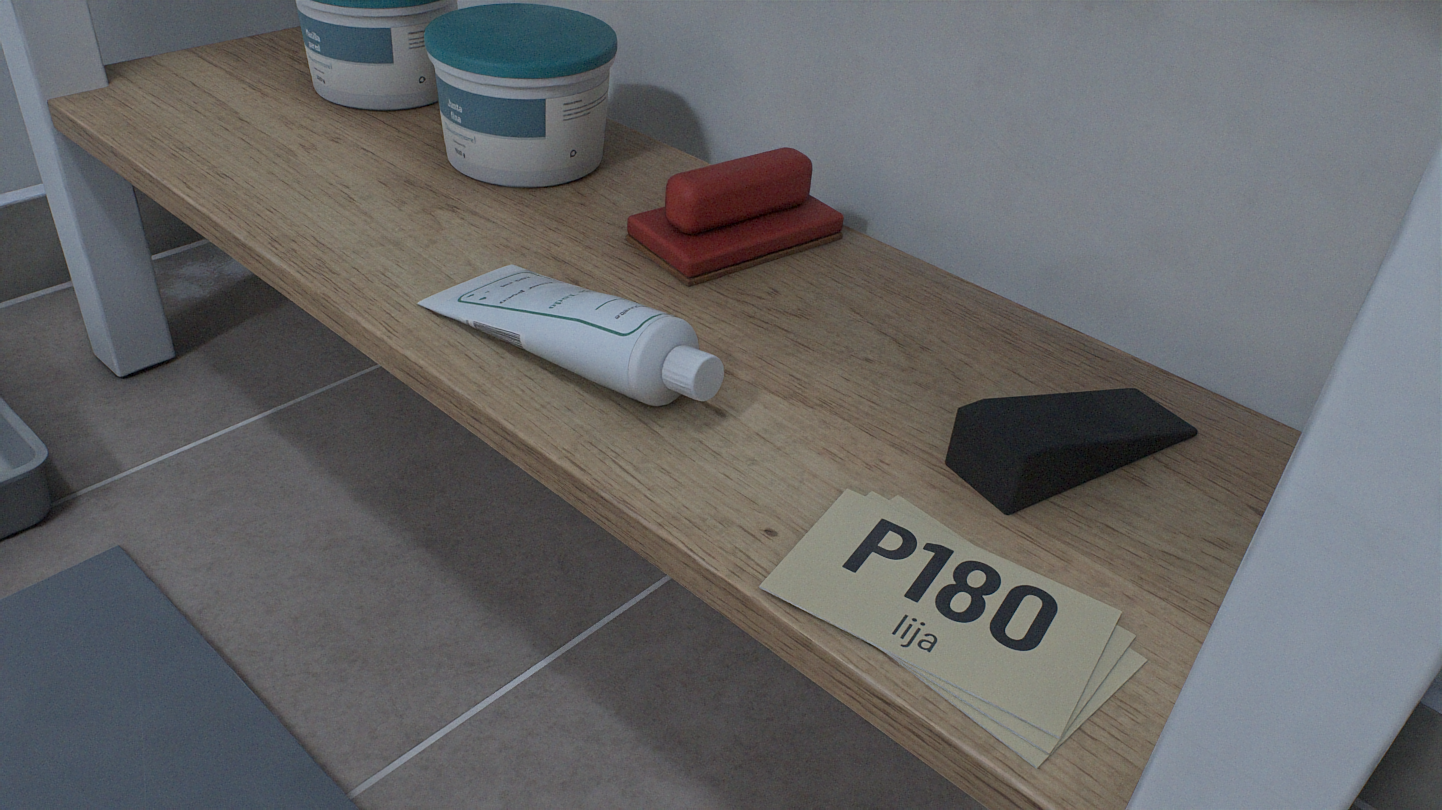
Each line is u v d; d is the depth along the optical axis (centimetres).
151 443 80.3
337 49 72.8
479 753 61.3
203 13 95.5
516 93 63.6
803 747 63.2
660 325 48.0
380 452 81.3
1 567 69.8
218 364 88.6
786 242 62.4
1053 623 41.3
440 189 66.7
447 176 68.2
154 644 65.1
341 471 79.3
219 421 82.9
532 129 65.1
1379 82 49.3
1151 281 60.1
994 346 57.0
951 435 48.1
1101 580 43.7
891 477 47.9
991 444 46.0
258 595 69.4
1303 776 28.0
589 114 66.8
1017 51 60.2
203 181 65.4
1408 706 25.4
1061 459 46.2
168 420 82.5
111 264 81.2
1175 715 30.0
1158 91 55.9
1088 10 56.7
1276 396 58.0
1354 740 26.6
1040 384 54.5
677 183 59.5
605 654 67.6
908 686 38.7
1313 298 54.8
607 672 66.5
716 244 60.2
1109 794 35.8
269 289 98.0
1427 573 23.9
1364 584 24.9
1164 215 58.2
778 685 66.6
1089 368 56.0
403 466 80.2
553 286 54.4
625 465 47.3
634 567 73.7
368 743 61.4
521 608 70.1
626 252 62.2
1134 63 56.2
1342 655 26.0
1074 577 43.7
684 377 47.2
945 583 42.5
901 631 40.4
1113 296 62.0
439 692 64.5
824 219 63.7
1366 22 48.7
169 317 93.4
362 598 69.8
